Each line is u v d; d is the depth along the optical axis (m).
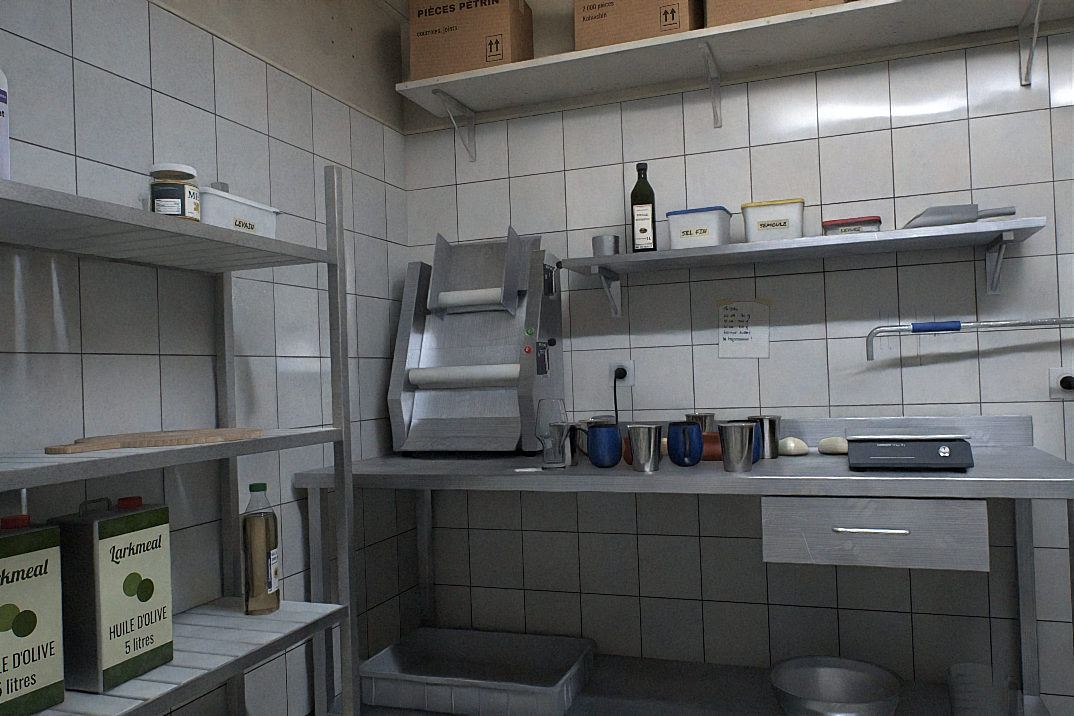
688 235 2.355
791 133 2.458
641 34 2.333
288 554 2.223
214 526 1.967
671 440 2.035
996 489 1.644
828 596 2.424
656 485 1.884
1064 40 2.213
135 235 1.454
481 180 2.812
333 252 1.844
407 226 2.910
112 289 1.718
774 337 2.476
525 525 2.758
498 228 2.790
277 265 1.880
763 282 2.487
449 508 2.856
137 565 1.426
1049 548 2.227
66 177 1.625
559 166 2.714
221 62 2.052
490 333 2.603
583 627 2.687
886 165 2.367
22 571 1.258
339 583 1.855
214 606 1.868
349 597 1.847
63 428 1.597
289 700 2.203
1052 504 2.224
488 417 2.500
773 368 2.477
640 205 2.449
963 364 2.299
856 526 1.746
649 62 2.416
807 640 2.445
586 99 2.684
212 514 1.963
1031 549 2.173
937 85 2.320
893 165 2.361
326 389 2.416
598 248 2.482
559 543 2.716
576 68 2.442
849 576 2.404
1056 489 1.608
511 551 2.776
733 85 2.517
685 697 2.247
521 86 2.576
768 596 2.484
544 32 2.734
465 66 2.517
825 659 2.161
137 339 1.774
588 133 2.679
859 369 2.393
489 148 2.801
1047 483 1.613
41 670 1.280
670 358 2.586
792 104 2.457
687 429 1.981
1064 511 2.215
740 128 2.510
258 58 2.185
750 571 2.502
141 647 1.427
